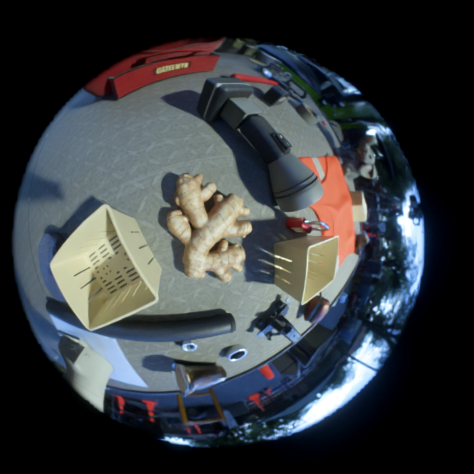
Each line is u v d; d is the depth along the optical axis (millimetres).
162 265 180
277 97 154
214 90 93
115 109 100
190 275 171
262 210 219
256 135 145
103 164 128
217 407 753
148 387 184
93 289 126
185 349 188
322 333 1045
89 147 105
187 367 181
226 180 194
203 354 220
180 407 551
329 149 302
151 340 147
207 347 220
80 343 104
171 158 165
